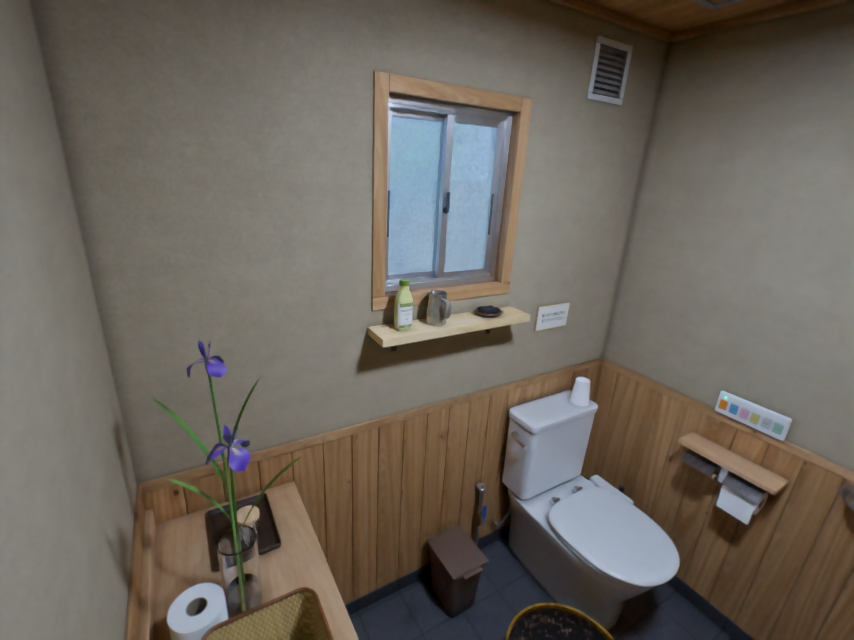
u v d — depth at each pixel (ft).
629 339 6.502
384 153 3.963
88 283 2.993
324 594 3.394
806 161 4.447
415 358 4.956
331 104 3.608
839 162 4.230
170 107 3.057
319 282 4.055
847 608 4.613
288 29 3.277
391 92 3.858
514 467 6.099
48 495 1.696
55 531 1.713
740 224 5.036
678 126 5.497
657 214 5.881
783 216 4.673
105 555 2.398
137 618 2.897
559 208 5.391
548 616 5.528
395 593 6.088
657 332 6.099
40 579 1.508
